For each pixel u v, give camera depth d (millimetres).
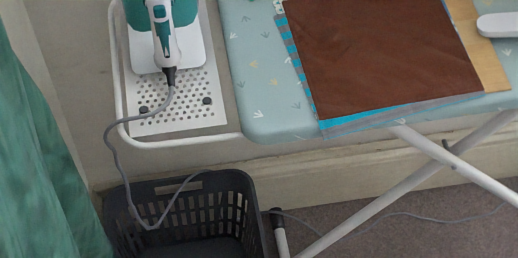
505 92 1099
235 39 1166
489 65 1123
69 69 1463
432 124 1811
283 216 1967
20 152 654
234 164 1806
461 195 1994
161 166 1772
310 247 1803
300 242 1925
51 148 873
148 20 1134
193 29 1161
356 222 1713
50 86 1458
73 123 1595
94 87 1516
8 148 627
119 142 1673
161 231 1876
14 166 636
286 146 1788
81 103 1548
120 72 1493
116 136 1654
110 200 1727
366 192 1972
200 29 1165
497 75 1113
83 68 1467
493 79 1108
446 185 2008
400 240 1924
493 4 1197
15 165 638
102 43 1422
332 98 1093
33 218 692
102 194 1796
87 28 1385
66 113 1566
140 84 1148
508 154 1931
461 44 1142
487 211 1966
